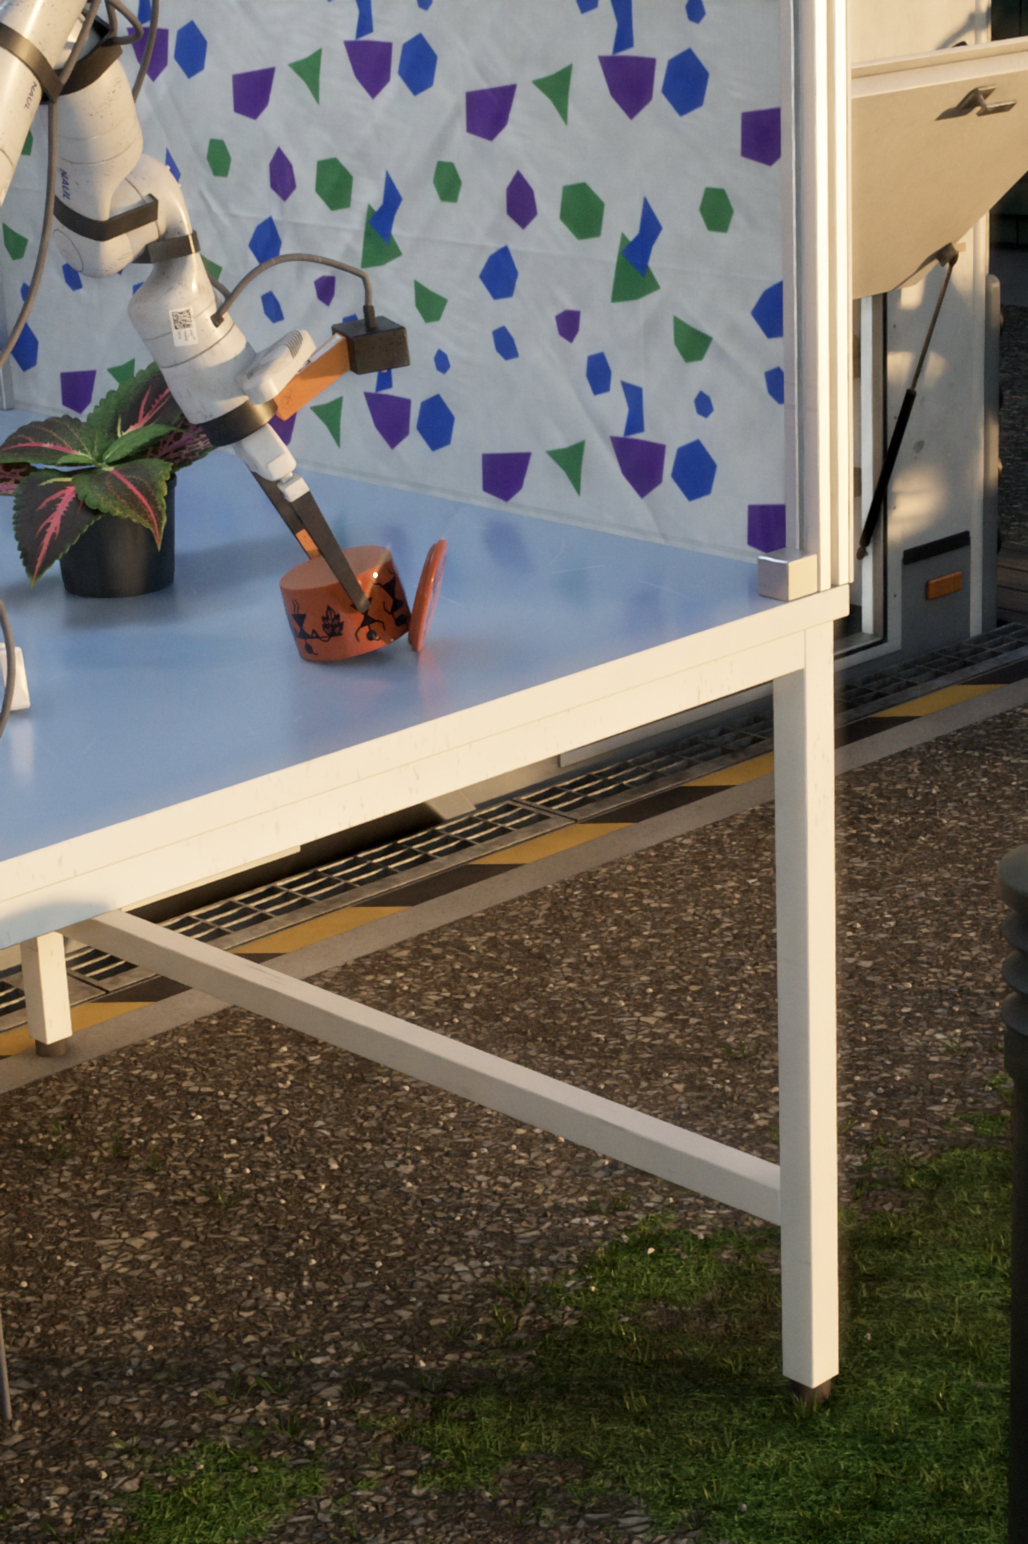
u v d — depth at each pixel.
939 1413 2.906
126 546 2.722
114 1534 2.766
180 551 2.890
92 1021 3.885
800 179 2.570
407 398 3.050
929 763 4.712
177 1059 3.763
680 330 2.757
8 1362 3.070
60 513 2.664
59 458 2.729
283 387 2.393
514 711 2.424
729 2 2.617
